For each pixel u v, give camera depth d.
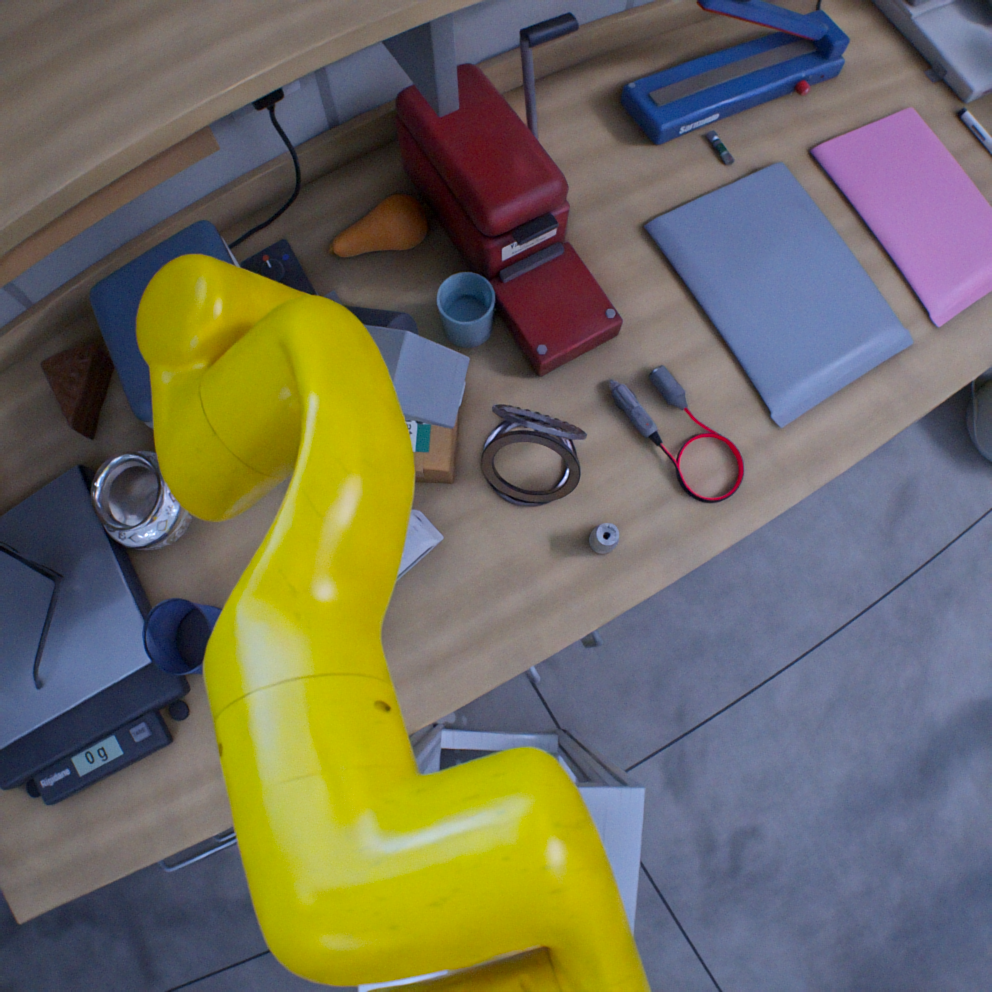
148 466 0.845
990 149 1.037
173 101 0.457
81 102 0.460
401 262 0.999
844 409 0.958
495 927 0.280
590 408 0.959
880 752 1.725
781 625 1.792
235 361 0.415
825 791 1.710
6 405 0.969
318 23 0.468
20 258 0.674
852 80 1.067
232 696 0.332
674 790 1.720
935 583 1.805
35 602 0.867
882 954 1.616
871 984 1.601
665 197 1.017
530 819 0.291
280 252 0.939
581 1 0.959
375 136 1.004
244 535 0.932
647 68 1.064
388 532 0.380
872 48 1.084
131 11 0.478
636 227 1.008
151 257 0.853
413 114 0.858
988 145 1.036
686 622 1.796
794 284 0.975
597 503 0.937
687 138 1.037
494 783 0.305
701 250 0.984
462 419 0.958
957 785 1.700
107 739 0.851
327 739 0.316
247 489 0.441
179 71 0.463
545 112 1.046
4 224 0.442
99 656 0.855
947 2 1.054
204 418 0.420
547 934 0.288
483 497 0.939
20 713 0.840
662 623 1.797
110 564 0.876
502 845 0.285
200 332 0.438
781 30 0.939
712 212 0.996
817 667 1.771
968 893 1.640
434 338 0.978
